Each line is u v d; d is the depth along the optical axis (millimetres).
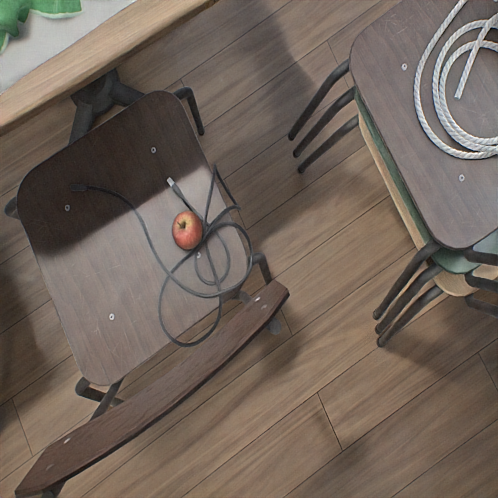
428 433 1423
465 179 961
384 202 1498
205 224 1025
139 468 1413
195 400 1433
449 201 956
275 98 1536
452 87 984
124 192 1048
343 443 1420
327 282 1471
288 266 1477
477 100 980
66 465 649
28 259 1481
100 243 1035
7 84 754
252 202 1499
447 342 1451
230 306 1463
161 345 1011
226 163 1513
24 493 643
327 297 1466
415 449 1418
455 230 949
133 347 1010
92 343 1012
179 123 1065
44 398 1436
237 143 1520
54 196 1048
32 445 1422
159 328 1015
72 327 1016
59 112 1532
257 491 1405
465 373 1441
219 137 1523
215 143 1520
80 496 1406
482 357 1447
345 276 1473
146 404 706
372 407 1431
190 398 1434
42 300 1467
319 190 1503
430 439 1421
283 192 1502
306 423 1426
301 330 1455
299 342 1451
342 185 1504
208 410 1430
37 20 765
